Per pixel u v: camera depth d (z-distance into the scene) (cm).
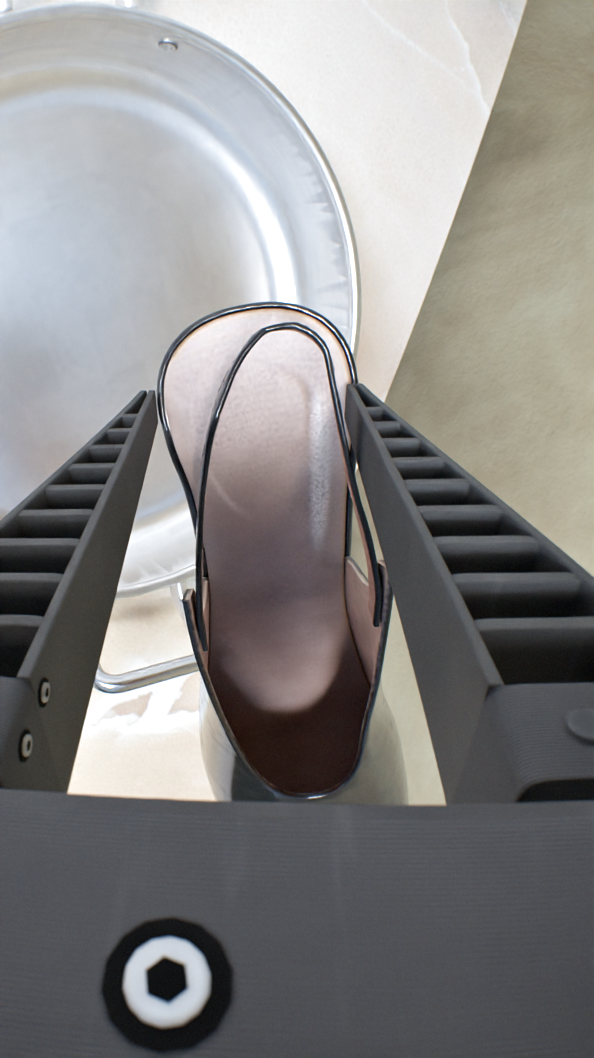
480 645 7.1
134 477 13.7
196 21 35.8
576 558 80.8
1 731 6.5
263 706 24.5
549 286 93.5
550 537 84.7
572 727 5.8
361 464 14.2
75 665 9.0
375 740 19.1
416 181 45.7
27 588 9.0
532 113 102.7
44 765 7.5
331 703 24.5
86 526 10.2
